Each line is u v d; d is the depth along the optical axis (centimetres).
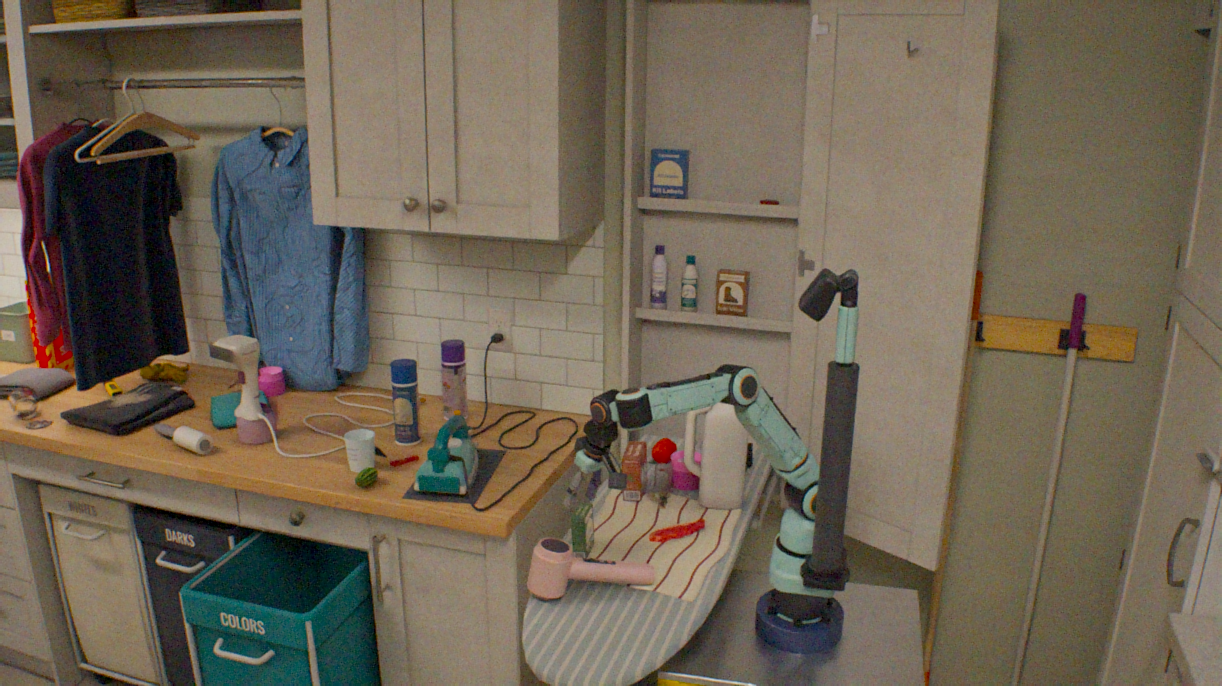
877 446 211.6
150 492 235.9
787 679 167.3
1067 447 227.9
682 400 151.3
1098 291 216.0
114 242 255.8
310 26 218.7
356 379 280.9
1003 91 210.3
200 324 292.8
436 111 215.5
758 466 232.2
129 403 253.0
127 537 254.3
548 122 208.7
